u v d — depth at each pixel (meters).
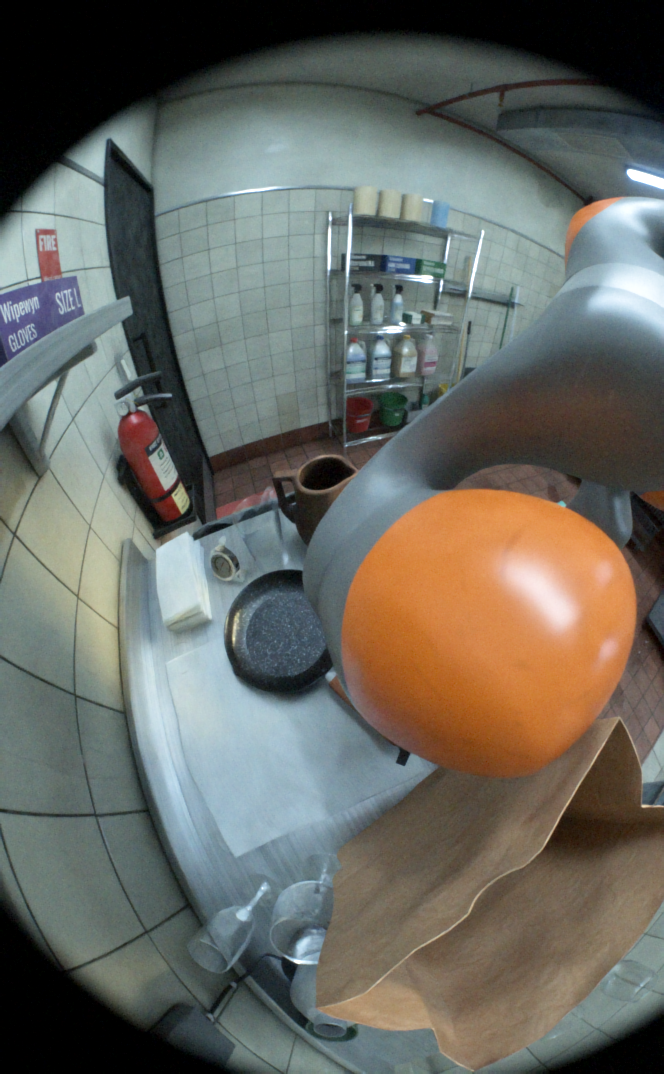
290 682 0.449
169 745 0.362
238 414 1.744
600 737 0.135
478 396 0.128
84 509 0.336
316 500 0.472
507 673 0.066
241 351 1.414
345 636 0.110
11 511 0.146
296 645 0.492
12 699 0.098
